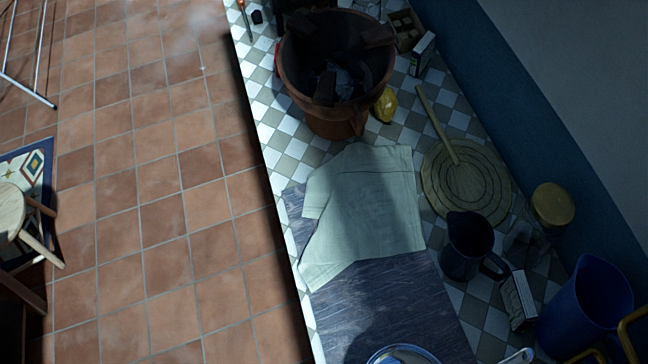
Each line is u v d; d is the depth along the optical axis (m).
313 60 1.066
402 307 0.848
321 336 0.827
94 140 2.099
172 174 1.981
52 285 1.738
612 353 0.775
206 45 2.392
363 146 1.021
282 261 1.748
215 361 1.572
